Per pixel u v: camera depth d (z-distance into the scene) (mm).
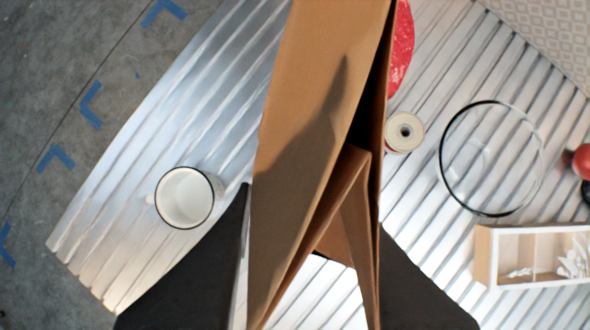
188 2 1416
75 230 545
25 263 1366
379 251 121
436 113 552
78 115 1400
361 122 95
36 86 1417
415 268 114
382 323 97
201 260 110
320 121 66
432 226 529
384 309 100
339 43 71
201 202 536
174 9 1416
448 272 523
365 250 56
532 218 524
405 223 536
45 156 1393
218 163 545
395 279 109
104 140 1388
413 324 95
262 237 79
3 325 1350
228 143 547
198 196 537
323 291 539
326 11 95
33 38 1435
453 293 521
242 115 561
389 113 554
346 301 525
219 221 128
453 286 521
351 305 525
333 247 282
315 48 101
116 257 540
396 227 530
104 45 1417
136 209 544
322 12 102
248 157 544
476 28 559
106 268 540
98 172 550
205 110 551
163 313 91
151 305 93
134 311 90
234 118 550
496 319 515
